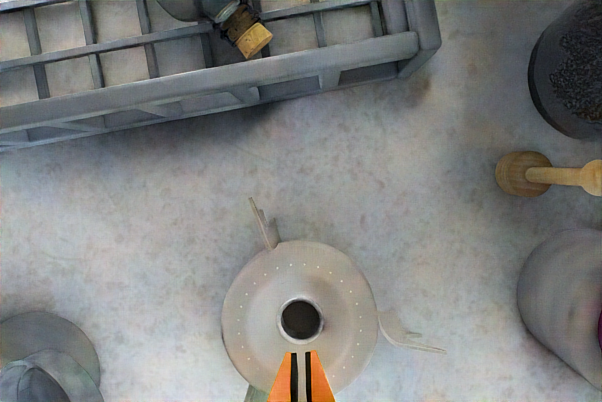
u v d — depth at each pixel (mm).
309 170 364
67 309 370
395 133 362
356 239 364
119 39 355
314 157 364
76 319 370
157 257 368
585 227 360
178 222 367
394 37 267
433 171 362
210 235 367
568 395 363
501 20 358
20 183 369
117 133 367
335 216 364
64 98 271
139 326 369
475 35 359
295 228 365
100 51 356
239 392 369
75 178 368
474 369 364
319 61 268
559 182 290
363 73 340
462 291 363
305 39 362
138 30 365
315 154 364
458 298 363
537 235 361
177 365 369
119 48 357
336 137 363
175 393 370
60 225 369
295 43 362
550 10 358
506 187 348
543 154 360
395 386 366
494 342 364
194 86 269
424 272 364
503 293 363
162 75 365
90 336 370
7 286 371
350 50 267
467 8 359
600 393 363
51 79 367
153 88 270
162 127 366
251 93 306
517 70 359
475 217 362
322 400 239
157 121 355
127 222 368
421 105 361
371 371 366
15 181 369
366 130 362
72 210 368
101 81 359
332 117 363
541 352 363
